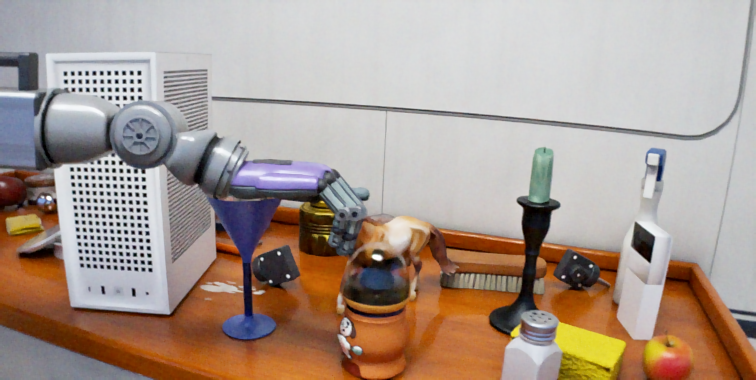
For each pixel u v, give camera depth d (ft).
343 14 3.331
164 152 1.643
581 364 1.905
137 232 2.244
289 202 3.803
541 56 3.017
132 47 3.910
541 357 1.751
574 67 2.973
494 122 3.217
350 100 3.456
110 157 2.156
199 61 2.563
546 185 2.232
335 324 2.365
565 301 2.695
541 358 1.749
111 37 3.954
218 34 3.647
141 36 3.860
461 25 3.120
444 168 3.386
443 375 2.001
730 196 2.866
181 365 1.983
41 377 2.385
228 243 3.322
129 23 3.869
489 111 3.192
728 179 2.849
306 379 1.934
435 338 2.281
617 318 2.513
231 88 3.714
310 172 1.742
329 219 3.129
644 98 2.886
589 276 2.804
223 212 2.033
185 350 2.069
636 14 2.791
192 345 2.111
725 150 2.819
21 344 2.377
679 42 2.751
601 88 2.952
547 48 2.995
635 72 2.869
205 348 2.097
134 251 2.267
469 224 3.421
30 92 1.548
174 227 2.362
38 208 3.852
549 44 2.986
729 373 2.017
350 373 1.984
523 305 2.379
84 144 1.594
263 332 2.233
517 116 3.146
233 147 1.703
